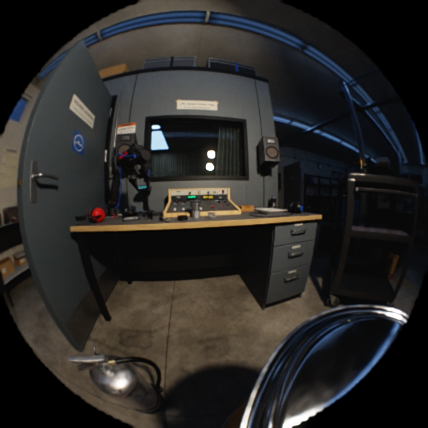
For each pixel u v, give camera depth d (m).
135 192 1.225
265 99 1.288
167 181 1.261
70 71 0.287
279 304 0.962
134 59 1.057
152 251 1.263
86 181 0.833
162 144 3.337
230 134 1.421
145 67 1.032
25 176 0.264
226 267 1.468
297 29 0.465
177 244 1.293
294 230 0.810
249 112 1.285
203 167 4.233
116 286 1.185
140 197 1.239
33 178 0.316
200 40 0.927
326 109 1.985
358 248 1.370
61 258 0.519
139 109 1.108
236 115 1.270
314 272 1.333
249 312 0.923
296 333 0.175
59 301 0.406
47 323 0.418
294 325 0.718
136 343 0.611
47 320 0.445
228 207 1.005
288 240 0.846
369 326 0.105
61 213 0.559
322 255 1.717
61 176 0.545
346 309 0.182
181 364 0.515
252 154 1.353
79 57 0.269
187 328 0.791
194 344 0.662
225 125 1.372
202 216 0.894
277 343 0.610
